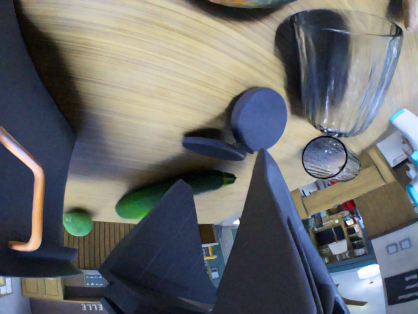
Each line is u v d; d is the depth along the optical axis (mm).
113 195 289
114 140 165
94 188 254
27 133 74
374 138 239
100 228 1820
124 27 72
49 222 81
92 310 2250
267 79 126
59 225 90
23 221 58
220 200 393
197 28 82
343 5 58
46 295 1716
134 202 243
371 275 2261
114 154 185
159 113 145
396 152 2327
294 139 211
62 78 90
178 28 81
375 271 2265
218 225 5026
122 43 82
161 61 101
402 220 755
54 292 1863
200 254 108
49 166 96
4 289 956
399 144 2011
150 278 81
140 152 191
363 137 231
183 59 102
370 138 237
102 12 58
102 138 158
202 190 229
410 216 710
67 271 68
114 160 196
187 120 159
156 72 108
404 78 113
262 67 115
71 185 234
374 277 2469
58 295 1868
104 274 68
